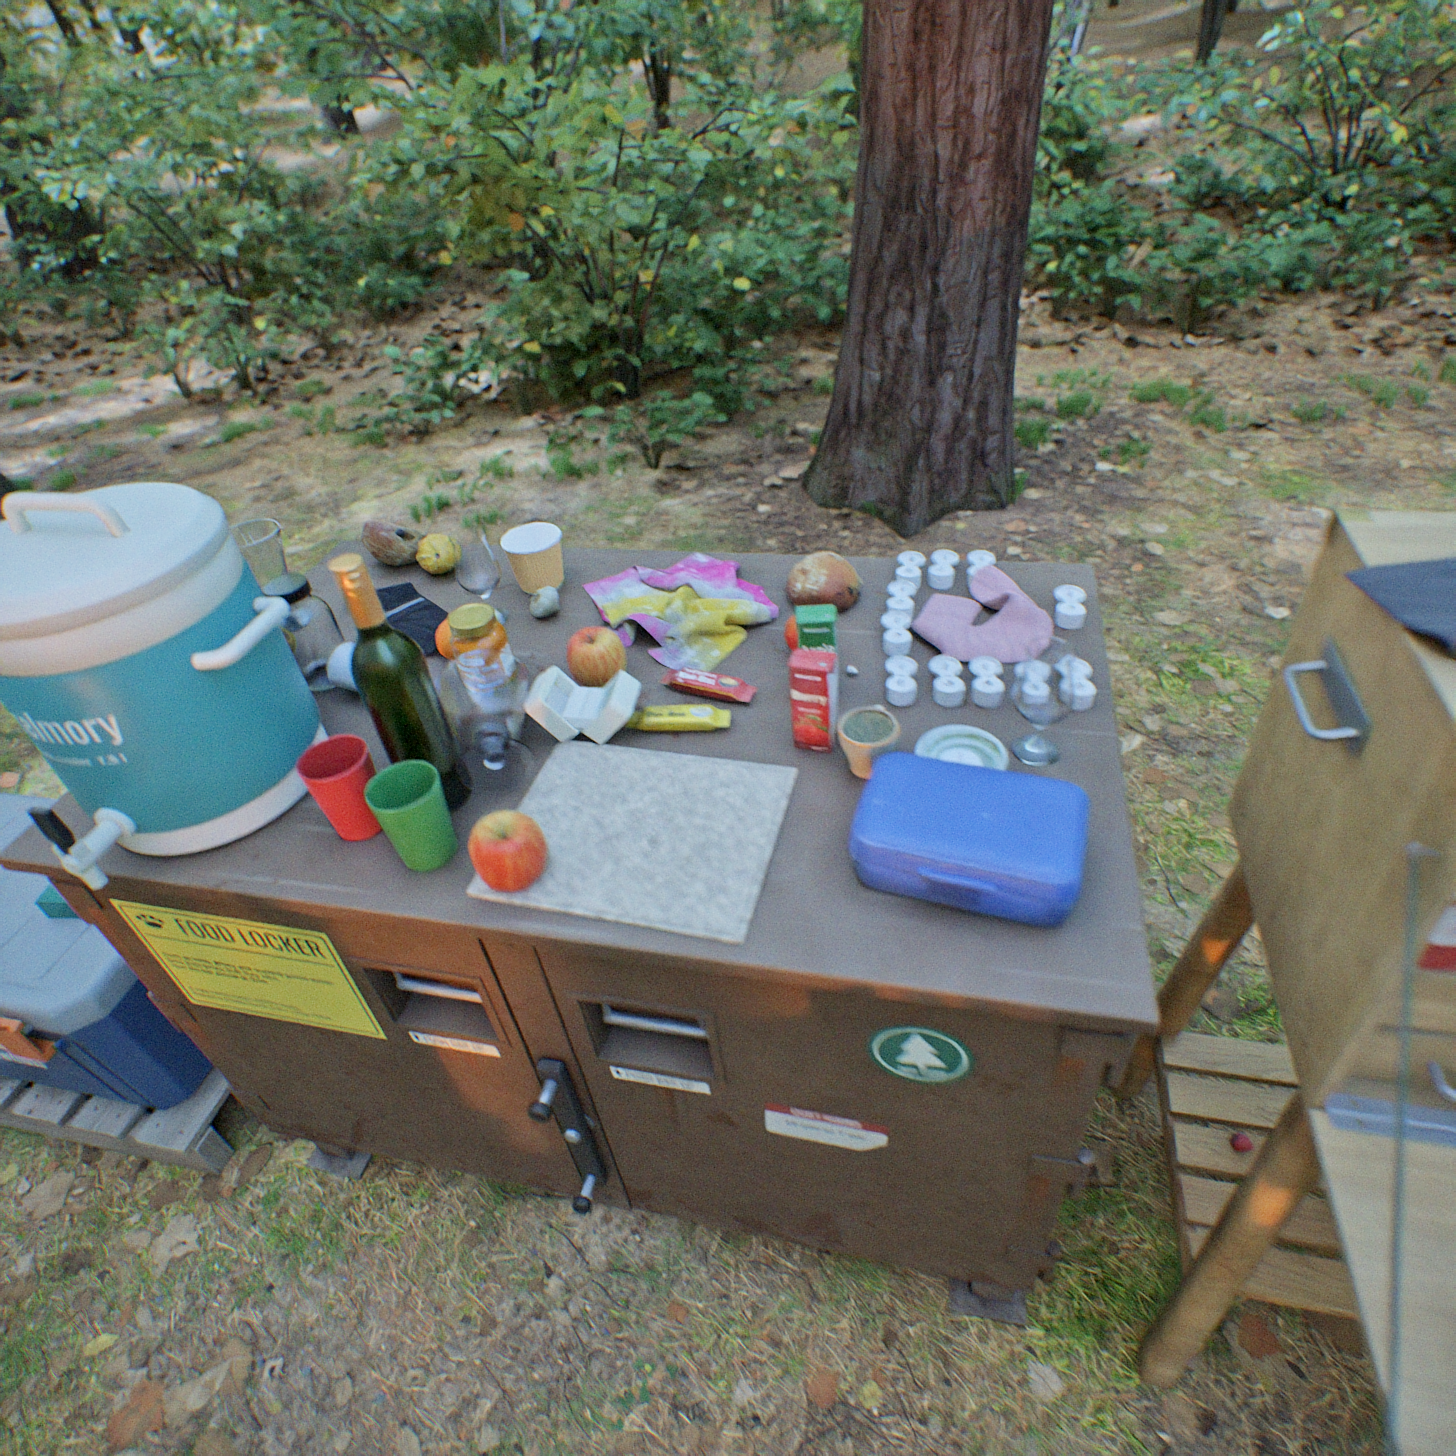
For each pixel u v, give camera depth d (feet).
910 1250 3.995
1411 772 2.284
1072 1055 2.779
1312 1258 3.782
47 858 3.394
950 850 2.694
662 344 13.150
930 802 2.848
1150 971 2.593
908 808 2.838
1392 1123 2.670
